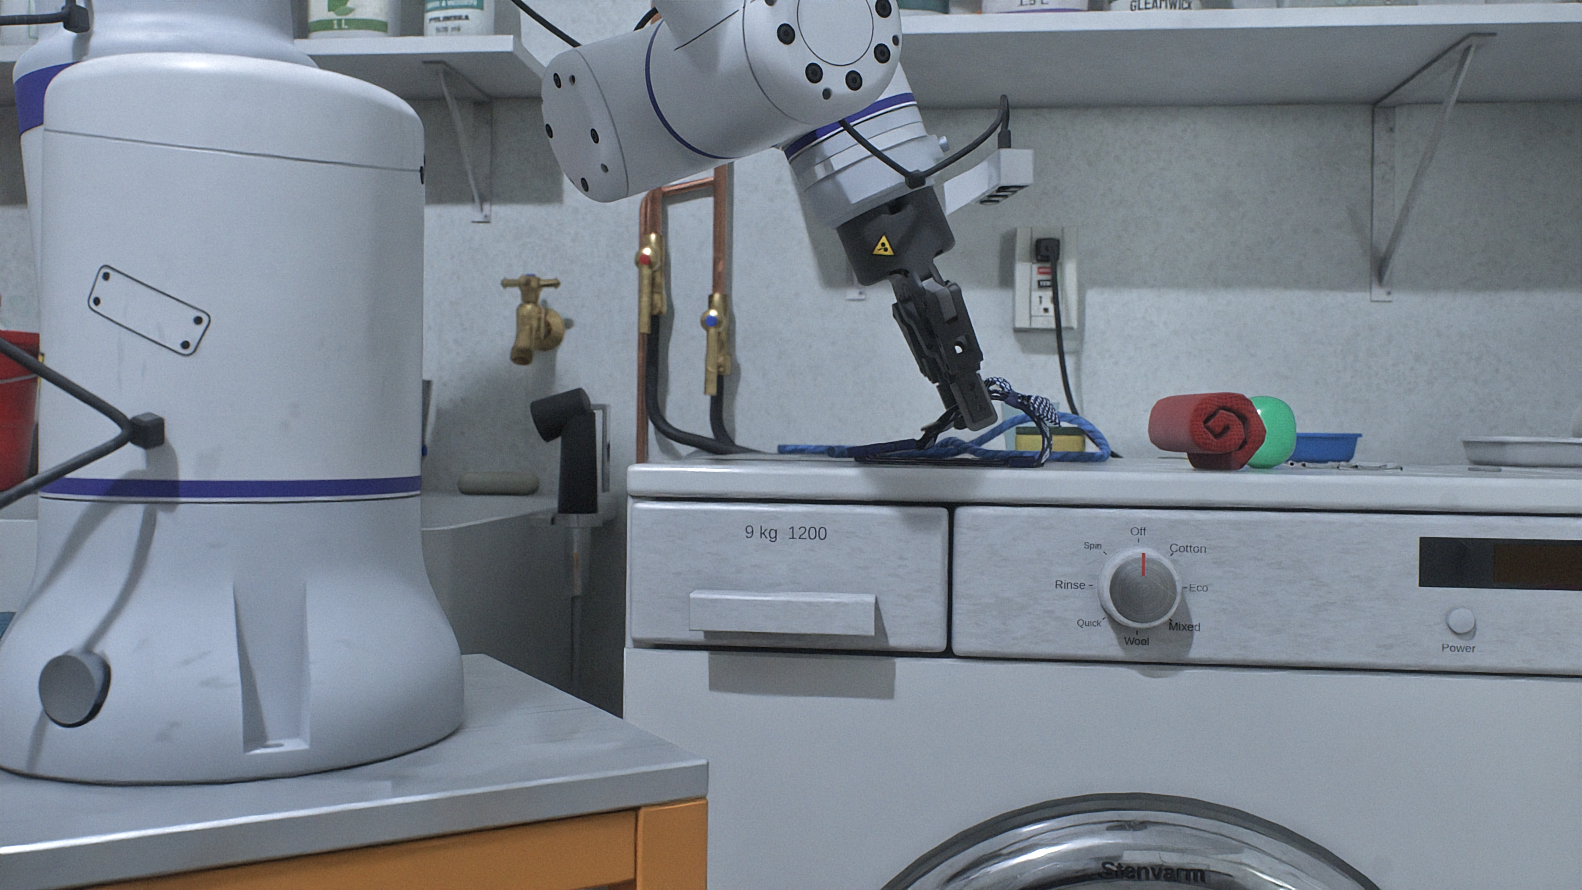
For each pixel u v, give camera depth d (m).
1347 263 1.512
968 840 0.876
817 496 0.877
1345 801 0.841
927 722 0.870
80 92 0.523
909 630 0.867
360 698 0.530
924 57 1.346
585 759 0.546
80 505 0.521
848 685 0.876
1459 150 1.498
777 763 0.881
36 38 1.528
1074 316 1.508
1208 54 1.321
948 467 0.912
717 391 1.551
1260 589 0.843
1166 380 1.535
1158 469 0.938
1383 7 1.220
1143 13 1.244
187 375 0.514
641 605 0.887
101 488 0.517
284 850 0.464
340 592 0.541
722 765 0.885
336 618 0.535
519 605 1.226
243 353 0.520
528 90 1.576
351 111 0.546
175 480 0.514
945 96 1.500
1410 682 0.837
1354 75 1.389
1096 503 0.858
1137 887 0.810
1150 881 0.808
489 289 1.623
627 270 1.604
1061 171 1.547
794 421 1.582
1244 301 1.525
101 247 0.517
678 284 1.597
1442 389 1.501
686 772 0.544
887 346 1.570
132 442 0.504
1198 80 1.418
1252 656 0.844
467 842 0.499
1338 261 1.513
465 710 0.638
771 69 0.699
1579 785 0.826
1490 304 1.495
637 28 0.885
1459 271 1.499
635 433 1.604
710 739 0.886
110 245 0.516
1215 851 0.810
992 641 0.862
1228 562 0.845
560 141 0.870
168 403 0.514
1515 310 1.492
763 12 0.692
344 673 0.527
